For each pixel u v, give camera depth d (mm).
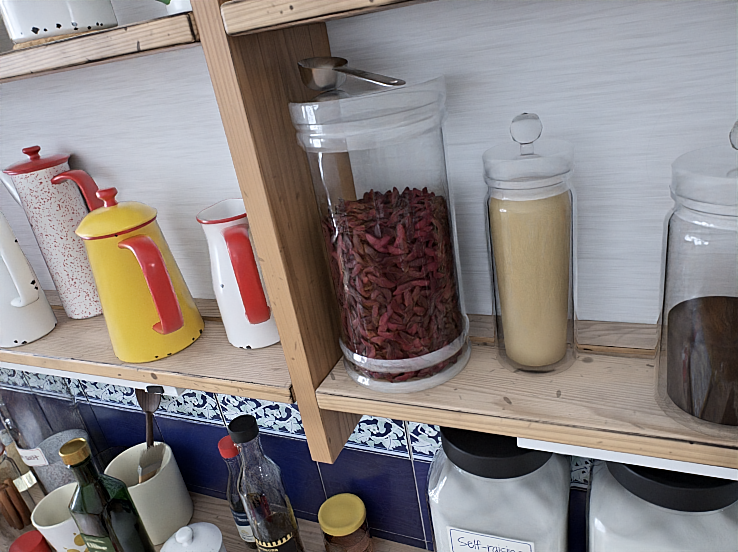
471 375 498
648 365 469
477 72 486
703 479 433
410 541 798
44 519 849
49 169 683
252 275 527
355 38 515
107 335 698
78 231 575
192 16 397
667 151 456
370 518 811
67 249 715
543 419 432
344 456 772
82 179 680
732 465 383
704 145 443
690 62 423
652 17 420
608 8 428
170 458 870
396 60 509
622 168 475
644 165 467
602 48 441
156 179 691
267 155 441
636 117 453
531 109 482
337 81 441
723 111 428
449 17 475
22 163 677
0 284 677
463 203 546
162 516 860
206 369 583
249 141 425
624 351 499
